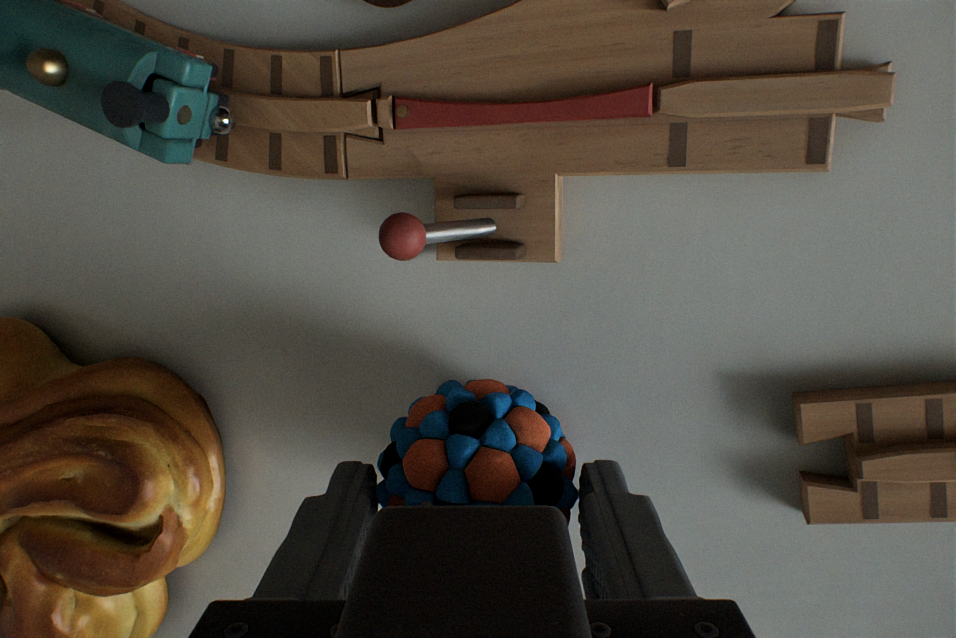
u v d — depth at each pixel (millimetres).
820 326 200
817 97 174
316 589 140
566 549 98
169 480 246
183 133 200
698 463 219
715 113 182
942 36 175
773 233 197
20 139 264
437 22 210
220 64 223
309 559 149
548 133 200
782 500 214
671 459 221
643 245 208
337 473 191
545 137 200
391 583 90
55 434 242
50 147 261
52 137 259
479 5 205
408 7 211
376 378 245
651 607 118
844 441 205
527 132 201
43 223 270
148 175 252
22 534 251
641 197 205
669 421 219
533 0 192
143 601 276
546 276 219
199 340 262
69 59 189
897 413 191
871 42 180
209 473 257
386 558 95
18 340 261
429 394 240
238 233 247
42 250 273
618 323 216
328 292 242
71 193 263
